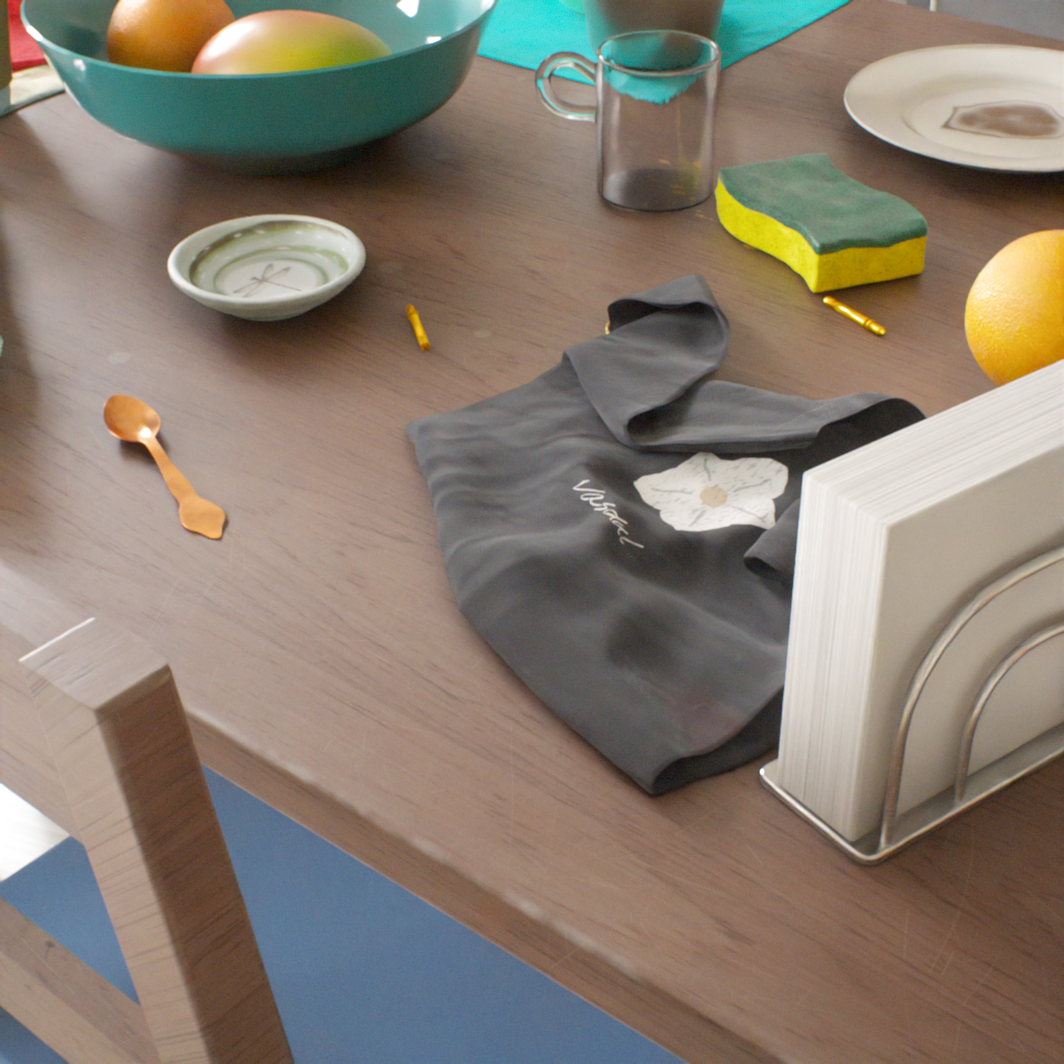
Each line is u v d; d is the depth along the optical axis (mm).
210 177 1044
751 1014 544
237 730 652
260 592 718
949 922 573
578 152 1068
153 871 482
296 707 661
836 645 565
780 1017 543
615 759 628
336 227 934
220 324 900
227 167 1028
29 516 763
